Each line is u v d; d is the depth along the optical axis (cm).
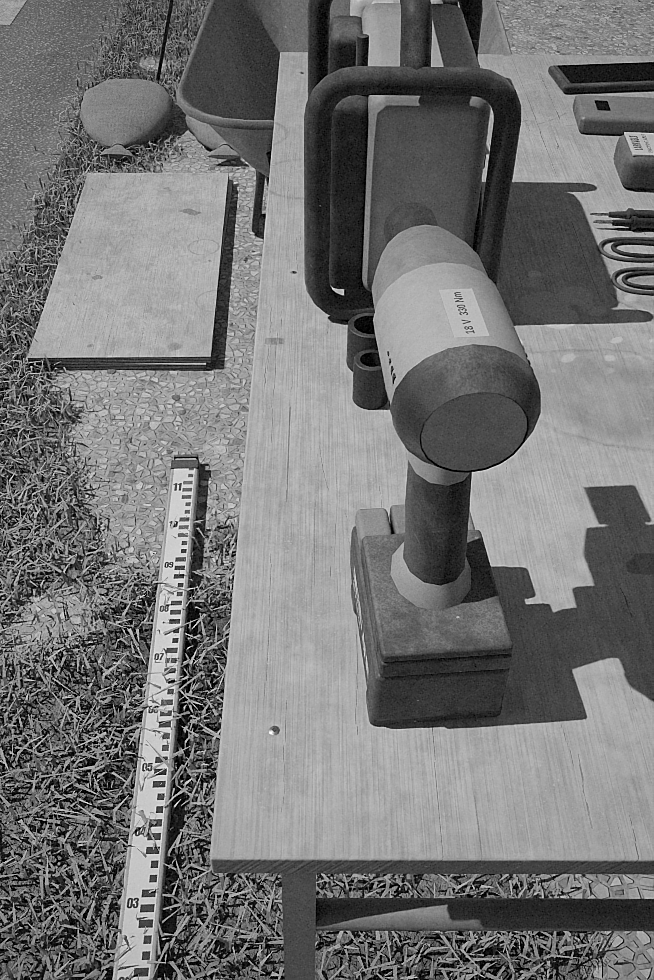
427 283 48.2
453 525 53.0
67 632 164.8
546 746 57.9
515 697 60.3
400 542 59.5
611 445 77.8
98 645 162.9
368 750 57.5
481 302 47.1
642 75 131.4
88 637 164.1
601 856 53.0
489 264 85.4
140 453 198.1
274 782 55.9
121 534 181.6
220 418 206.5
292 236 101.4
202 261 245.9
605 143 118.7
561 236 102.1
